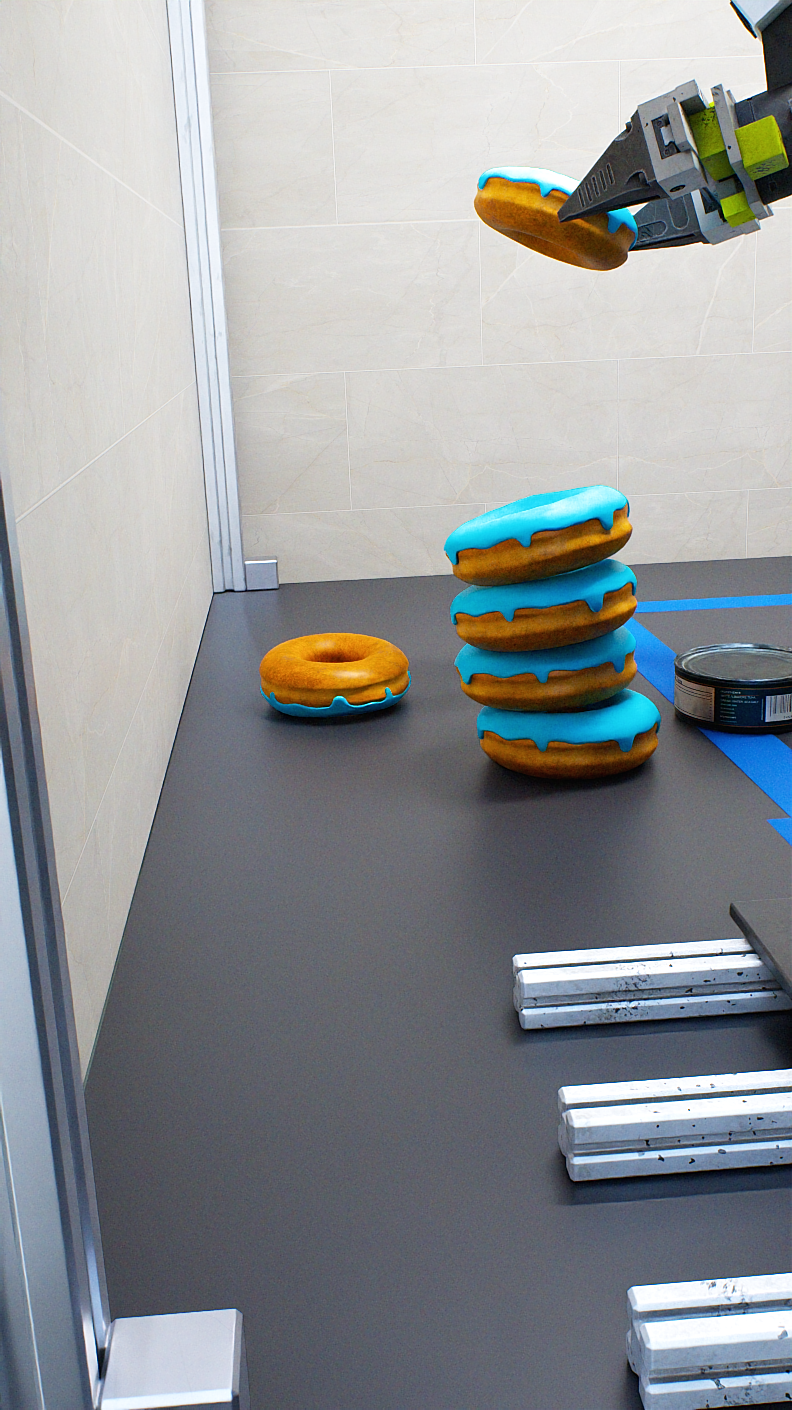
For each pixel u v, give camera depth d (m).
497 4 1.141
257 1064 0.461
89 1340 0.284
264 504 1.242
